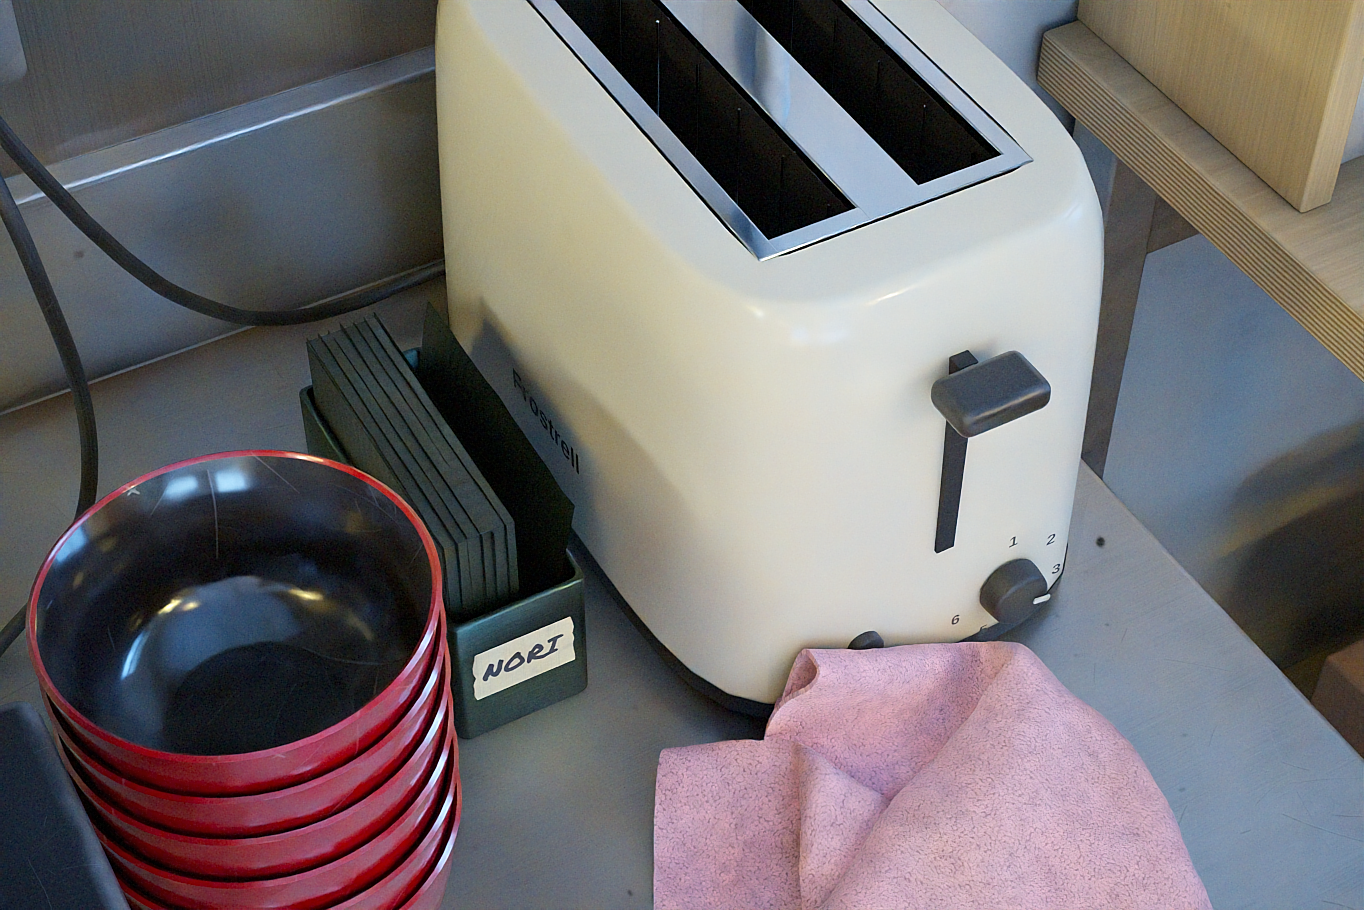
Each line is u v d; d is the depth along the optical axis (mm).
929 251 731
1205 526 1543
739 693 827
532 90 789
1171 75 1089
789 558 774
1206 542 1558
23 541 900
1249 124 1049
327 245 978
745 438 741
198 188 926
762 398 729
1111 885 769
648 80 858
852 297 718
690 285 727
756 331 718
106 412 950
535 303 834
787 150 775
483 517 784
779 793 803
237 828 645
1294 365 1468
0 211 741
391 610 708
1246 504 1552
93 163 903
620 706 846
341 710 700
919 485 774
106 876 535
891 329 725
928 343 735
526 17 817
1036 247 741
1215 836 808
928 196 748
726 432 744
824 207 765
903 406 745
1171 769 827
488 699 823
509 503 834
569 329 812
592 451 833
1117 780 798
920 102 800
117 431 942
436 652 669
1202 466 1492
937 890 760
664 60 839
